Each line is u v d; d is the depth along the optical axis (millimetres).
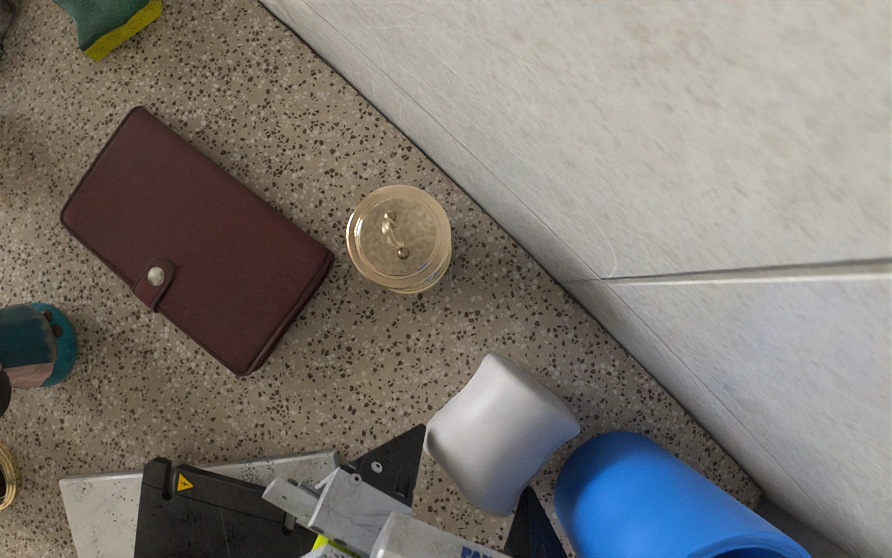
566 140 167
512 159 230
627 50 103
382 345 377
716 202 123
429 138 330
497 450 305
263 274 356
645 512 248
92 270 378
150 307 355
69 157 380
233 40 382
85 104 381
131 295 378
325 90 381
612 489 290
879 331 103
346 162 380
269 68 381
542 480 375
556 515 374
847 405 145
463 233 379
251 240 357
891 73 57
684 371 290
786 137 85
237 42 382
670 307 219
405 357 377
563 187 206
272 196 379
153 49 382
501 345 377
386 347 377
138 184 358
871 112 65
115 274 378
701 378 270
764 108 84
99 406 376
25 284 378
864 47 58
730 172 108
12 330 315
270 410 376
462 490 307
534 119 173
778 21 67
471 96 203
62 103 381
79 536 359
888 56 56
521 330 377
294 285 356
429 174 379
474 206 379
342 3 229
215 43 382
